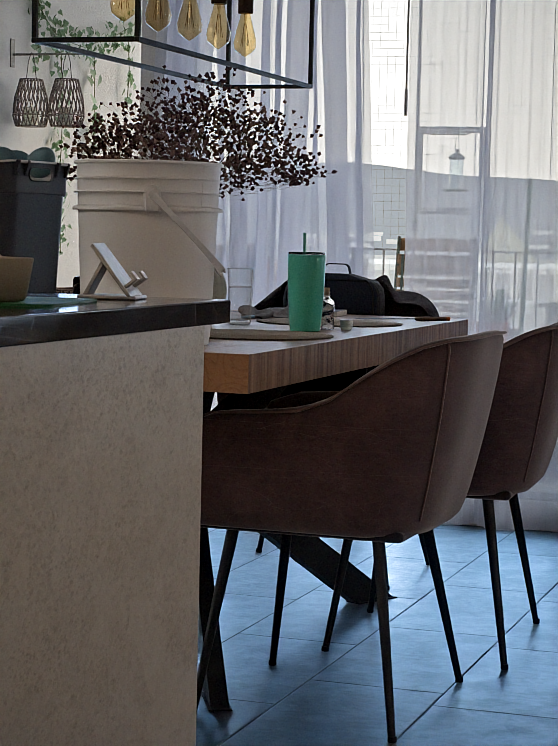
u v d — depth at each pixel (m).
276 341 3.891
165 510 2.221
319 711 3.819
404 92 6.222
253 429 3.653
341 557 4.382
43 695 1.921
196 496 2.318
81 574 1.998
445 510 3.747
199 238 3.639
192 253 3.629
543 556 5.760
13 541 1.839
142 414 2.139
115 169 3.582
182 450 2.265
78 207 3.647
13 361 1.820
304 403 4.145
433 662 4.285
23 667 1.873
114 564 2.082
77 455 1.974
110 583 2.074
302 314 4.290
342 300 5.369
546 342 4.214
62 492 1.942
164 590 2.230
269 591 5.091
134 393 2.114
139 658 2.165
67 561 1.962
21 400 1.841
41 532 1.898
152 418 2.169
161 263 3.597
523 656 4.368
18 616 1.857
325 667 4.210
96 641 2.044
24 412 1.848
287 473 3.639
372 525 3.619
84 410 1.985
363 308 5.354
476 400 3.722
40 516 1.894
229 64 4.394
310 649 4.390
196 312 2.274
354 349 4.126
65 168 3.877
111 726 2.096
